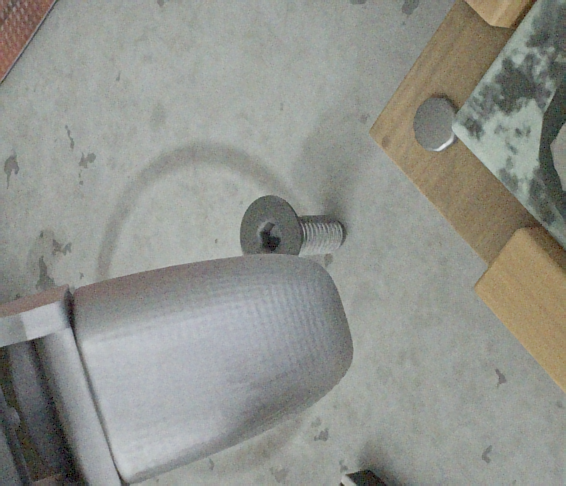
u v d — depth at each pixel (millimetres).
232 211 320
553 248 244
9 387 348
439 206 269
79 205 353
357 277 298
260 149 314
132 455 175
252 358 177
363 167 296
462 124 255
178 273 181
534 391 271
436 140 267
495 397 277
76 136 353
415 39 286
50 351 174
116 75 343
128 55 340
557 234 244
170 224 333
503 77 250
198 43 325
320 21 302
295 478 310
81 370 174
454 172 267
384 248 293
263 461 316
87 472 177
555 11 243
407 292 289
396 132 275
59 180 357
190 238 329
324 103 302
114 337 174
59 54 356
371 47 293
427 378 287
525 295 243
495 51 260
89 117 350
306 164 306
